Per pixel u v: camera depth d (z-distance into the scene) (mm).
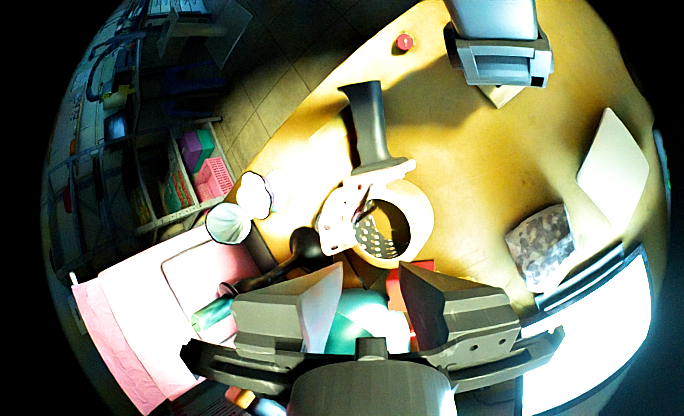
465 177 294
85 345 537
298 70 1262
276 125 1450
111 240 835
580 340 185
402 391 56
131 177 1073
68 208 686
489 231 296
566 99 194
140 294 323
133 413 557
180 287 395
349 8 1000
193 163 1593
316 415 51
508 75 131
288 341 93
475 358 80
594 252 217
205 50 1645
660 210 115
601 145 170
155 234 1161
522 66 118
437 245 338
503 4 72
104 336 207
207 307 281
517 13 74
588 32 125
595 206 207
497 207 283
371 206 372
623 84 120
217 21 1467
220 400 453
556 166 228
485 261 308
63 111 616
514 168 259
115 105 1087
